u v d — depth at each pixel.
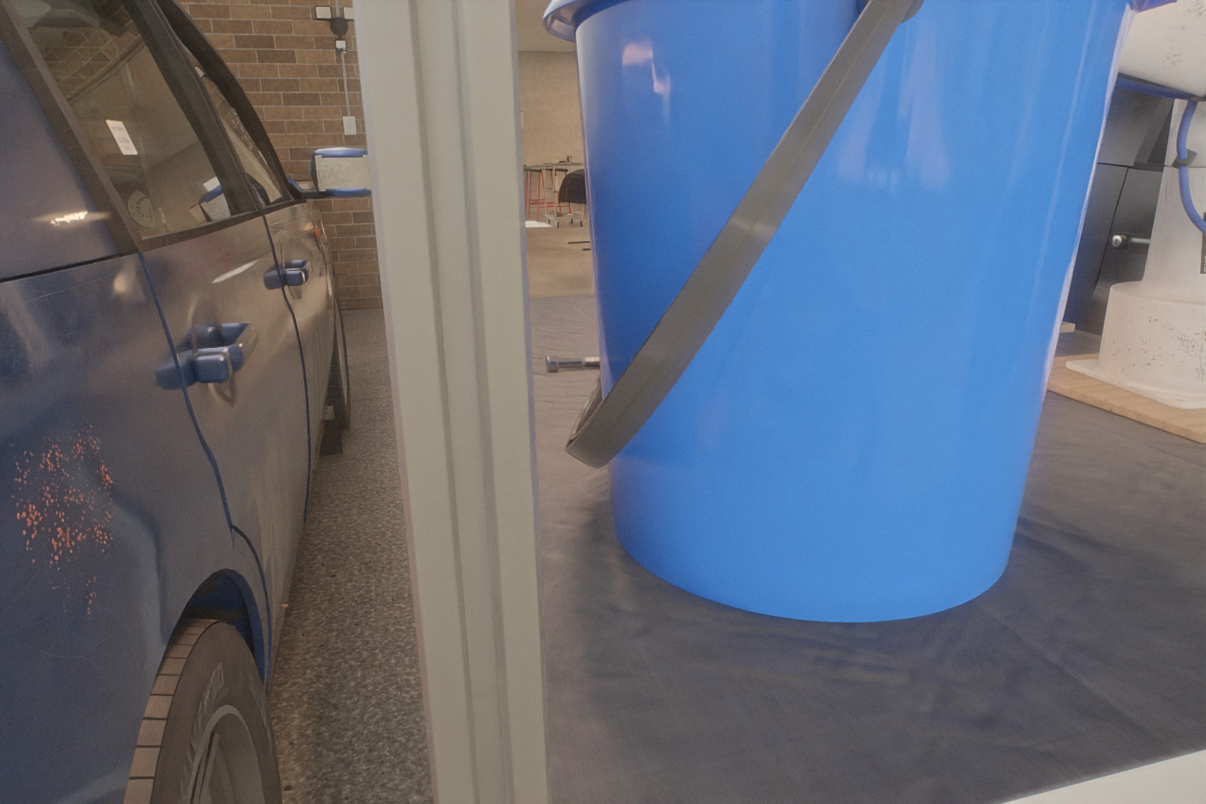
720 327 0.326
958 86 0.277
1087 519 0.448
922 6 0.267
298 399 1.580
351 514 2.471
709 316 0.275
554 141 14.195
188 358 0.883
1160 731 0.286
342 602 1.986
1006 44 0.275
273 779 1.039
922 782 0.265
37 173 0.679
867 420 0.320
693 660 0.331
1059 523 0.443
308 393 1.743
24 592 0.490
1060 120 0.296
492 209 0.161
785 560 0.349
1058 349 0.814
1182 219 0.612
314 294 2.135
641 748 0.283
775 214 0.258
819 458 0.328
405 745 1.502
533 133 14.063
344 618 1.917
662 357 0.288
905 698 0.306
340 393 2.932
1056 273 0.328
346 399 3.253
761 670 0.324
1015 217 0.301
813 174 0.291
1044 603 0.367
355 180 2.459
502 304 0.167
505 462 0.177
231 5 5.005
